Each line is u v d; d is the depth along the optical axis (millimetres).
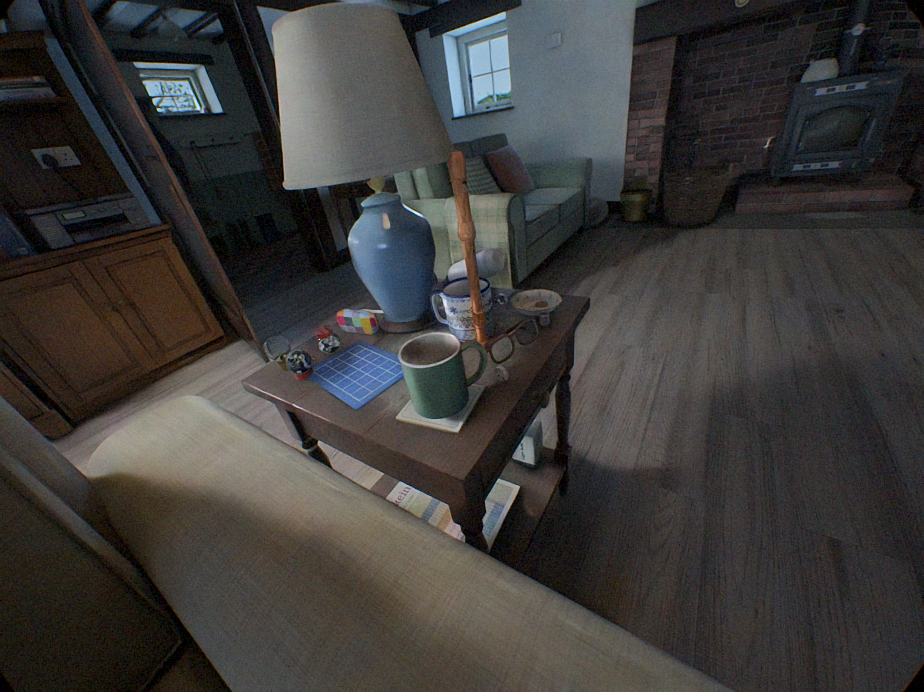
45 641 368
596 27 2986
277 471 469
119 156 2102
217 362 2142
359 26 472
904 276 1819
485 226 1929
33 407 1646
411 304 715
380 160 507
